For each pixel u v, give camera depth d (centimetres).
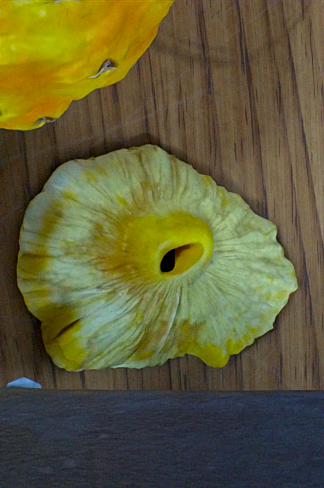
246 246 27.5
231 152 28.7
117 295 25.9
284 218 29.4
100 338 26.0
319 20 29.7
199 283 26.3
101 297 25.8
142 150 27.1
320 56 29.8
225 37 28.5
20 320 26.3
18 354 26.3
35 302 26.0
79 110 26.8
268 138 29.1
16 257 26.2
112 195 26.3
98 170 26.6
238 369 29.0
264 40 29.0
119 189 26.4
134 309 26.0
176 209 26.6
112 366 27.3
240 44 28.7
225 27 28.5
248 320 27.7
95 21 16.7
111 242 26.1
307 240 29.8
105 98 27.1
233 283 27.1
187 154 28.1
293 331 29.7
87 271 25.8
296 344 29.7
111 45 17.4
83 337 26.0
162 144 27.8
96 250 25.9
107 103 27.2
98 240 26.0
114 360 26.8
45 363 26.6
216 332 27.0
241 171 28.8
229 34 28.6
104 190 26.3
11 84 17.1
